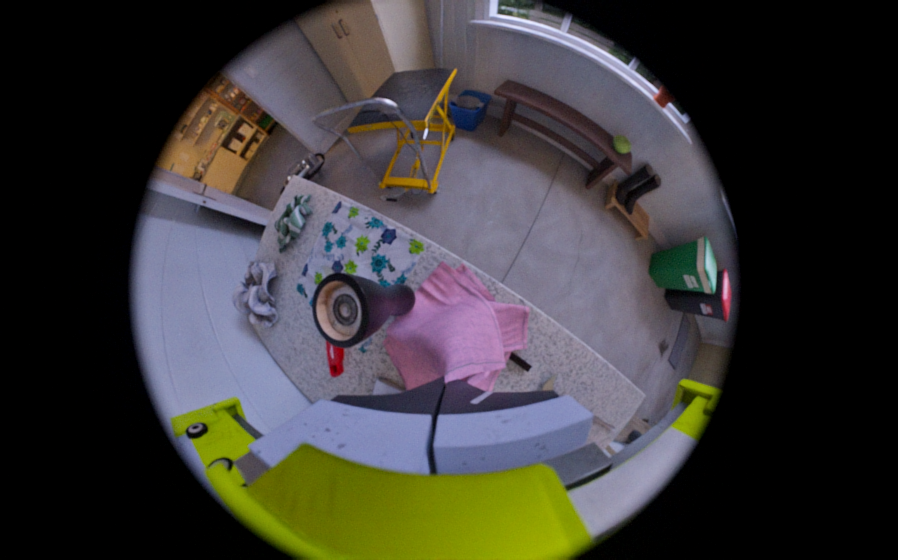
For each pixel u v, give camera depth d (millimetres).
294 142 1436
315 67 463
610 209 914
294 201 255
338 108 302
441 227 1120
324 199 267
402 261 241
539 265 1026
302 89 569
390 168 1064
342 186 1247
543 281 1021
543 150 1005
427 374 223
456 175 1109
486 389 215
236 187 1663
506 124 932
